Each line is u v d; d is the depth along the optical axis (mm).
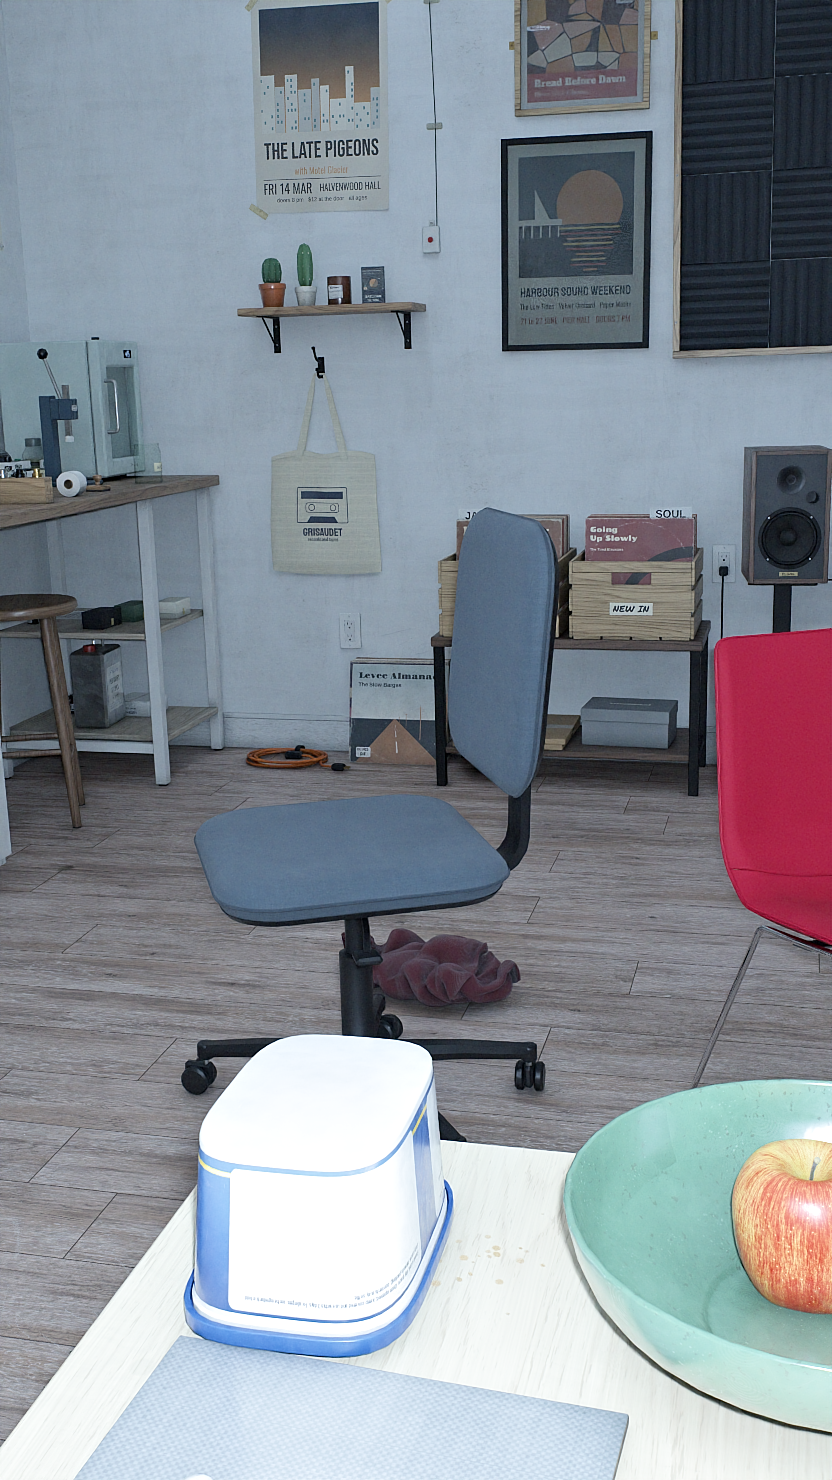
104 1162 2361
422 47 4368
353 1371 685
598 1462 623
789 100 4132
